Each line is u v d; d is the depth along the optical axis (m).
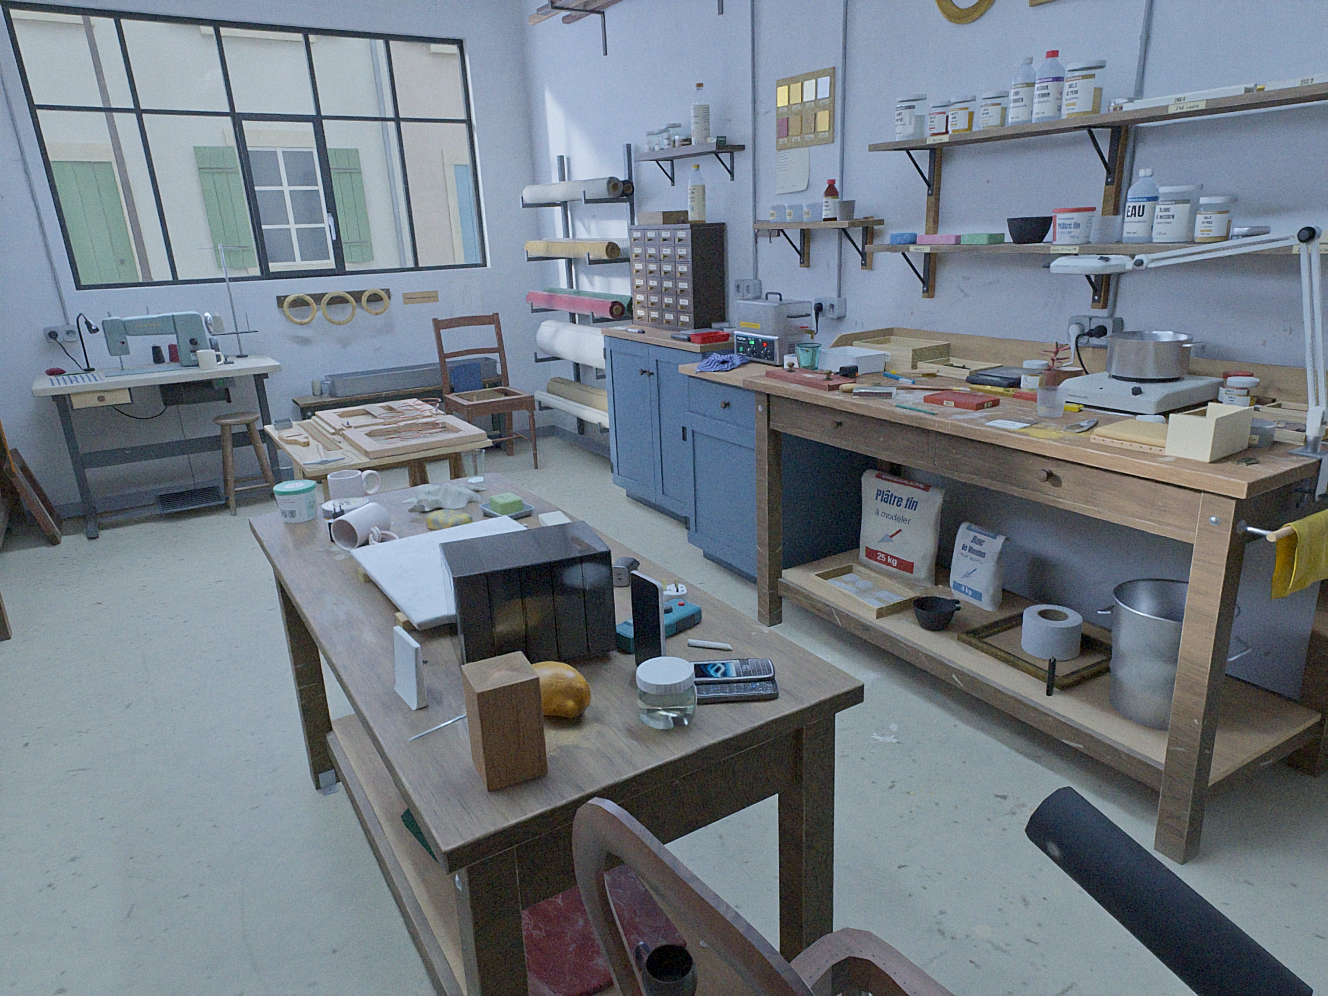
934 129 2.852
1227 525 1.790
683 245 4.066
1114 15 2.477
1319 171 2.150
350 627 1.606
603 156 4.943
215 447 4.886
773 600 3.206
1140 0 2.415
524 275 5.858
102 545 4.391
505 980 1.155
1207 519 1.820
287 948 1.897
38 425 4.688
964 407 2.408
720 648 1.462
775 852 2.103
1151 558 2.678
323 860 2.148
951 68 2.940
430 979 1.800
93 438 4.824
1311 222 2.181
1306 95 1.951
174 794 2.429
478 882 1.097
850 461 3.436
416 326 5.568
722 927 0.694
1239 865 2.024
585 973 1.569
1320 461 1.843
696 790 1.272
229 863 2.156
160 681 3.039
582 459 5.585
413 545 1.879
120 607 3.655
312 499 2.198
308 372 5.301
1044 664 2.536
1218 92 2.108
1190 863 2.032
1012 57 2.752
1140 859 0.415
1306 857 2.044
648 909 1.703
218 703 2.879
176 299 4.870
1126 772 2.143
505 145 5.598
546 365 6.089
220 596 3.718
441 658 1.476
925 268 3.141
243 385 5.137
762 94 3.739
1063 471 2.087
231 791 2.428
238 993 1.796
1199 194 2.376
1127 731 2.210
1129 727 2.226
